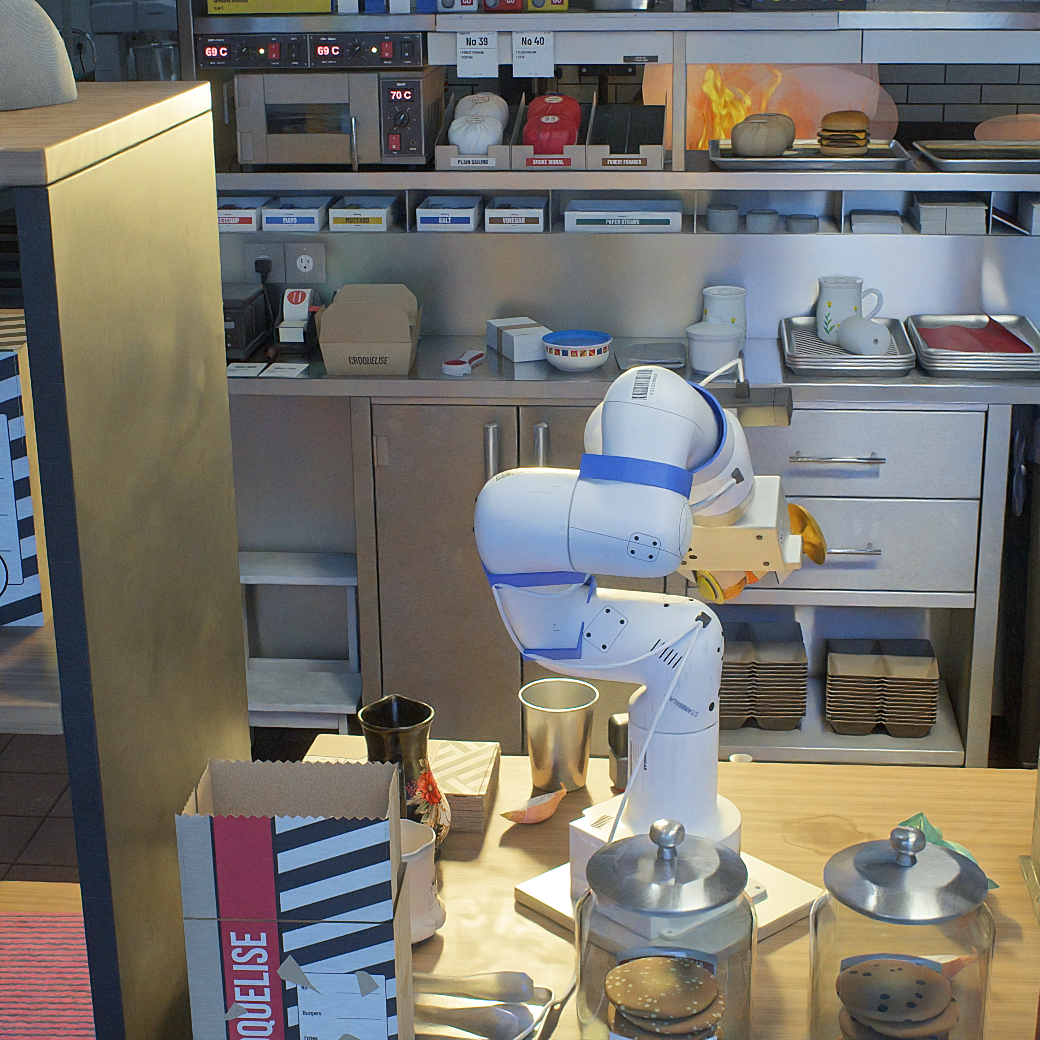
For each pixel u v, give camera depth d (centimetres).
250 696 395.1
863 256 384.4
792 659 389.7
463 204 407.2
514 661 379.6
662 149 383.3
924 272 384.2
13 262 708.7
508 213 389.9
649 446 147.7
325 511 411.9
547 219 400.8
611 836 162.5
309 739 427.4
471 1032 155.3
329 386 364.8
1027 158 383.4
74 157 129.7
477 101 397.4
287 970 141.8
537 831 189.8
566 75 654.4
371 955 141.0
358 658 406.5
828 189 380.9
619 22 373.0
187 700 161.2
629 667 165.8
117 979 143.1
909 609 406.4
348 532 412.9
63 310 128.2
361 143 387.5
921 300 386.0
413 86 382.9
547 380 360.6
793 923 172.2
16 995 171.3
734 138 387.7
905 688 378.3
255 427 407.4
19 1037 164.9
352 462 369.6
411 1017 152.1
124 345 141.9
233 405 406.3
